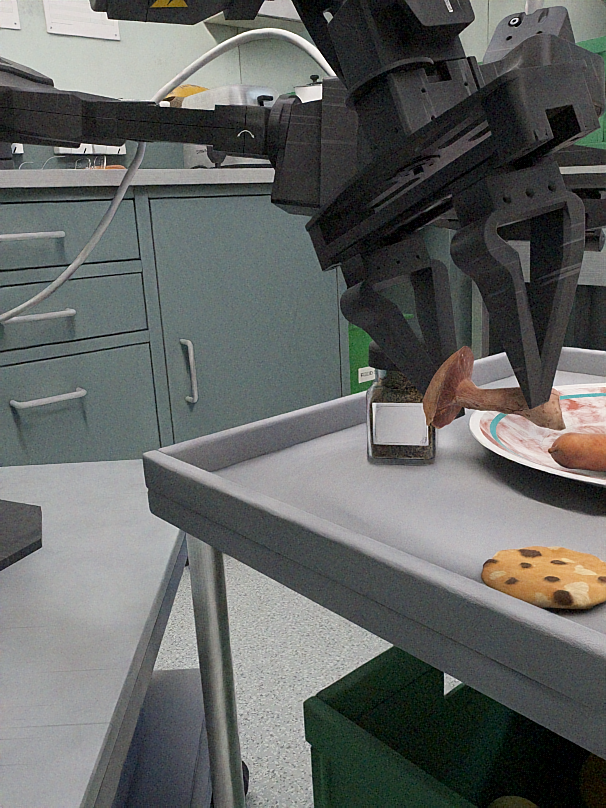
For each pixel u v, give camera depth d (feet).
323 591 1.228
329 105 1.335
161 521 2.339
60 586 1.952
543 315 0.923
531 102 0.776
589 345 7.990
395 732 1.861
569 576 1.105
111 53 6.712
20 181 4.169
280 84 7.935
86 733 1.383
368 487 1.590
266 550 1.339
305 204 1.390
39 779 1.274
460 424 2.010
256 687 4.152
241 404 5.517
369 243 1.079
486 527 1.362
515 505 1.454
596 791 2.245
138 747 2.656
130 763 2.533
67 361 4.595
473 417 1.817
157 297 4.917
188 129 1.461
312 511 1.478
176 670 3.156
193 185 4.944
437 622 1.035
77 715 1.435
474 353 6.784
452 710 2.026
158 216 4.820
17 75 1.721
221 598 1.710
